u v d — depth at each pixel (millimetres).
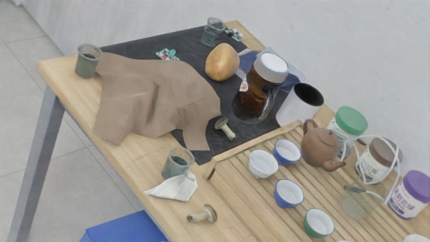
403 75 1383
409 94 1386
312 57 1550
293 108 1352
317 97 1390
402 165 1449
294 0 1542
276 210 1111
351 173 1273
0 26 2372
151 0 1936
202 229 1082
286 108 1369
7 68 2217
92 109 1194
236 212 1138
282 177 1185
